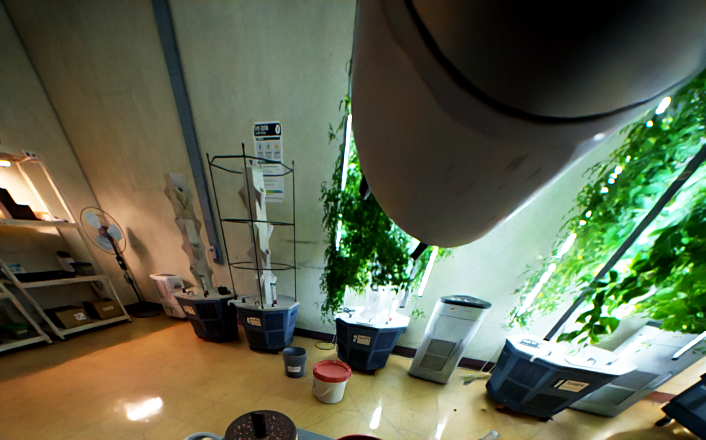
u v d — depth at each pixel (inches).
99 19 67.80
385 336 71.80
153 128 80.57
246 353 95.69
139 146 85.82
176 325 119.04
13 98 79.54
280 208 82.52
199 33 62.64
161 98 74.47
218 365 86.01
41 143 87.66
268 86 64.42
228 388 73.78
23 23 74.66
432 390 78.86
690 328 38.62
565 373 53.52
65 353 87.89
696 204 33.98
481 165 2.01
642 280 38.84
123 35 68.18
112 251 117.54
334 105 62.36
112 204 105.25
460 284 78.09
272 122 68.82
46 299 100.75
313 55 58.24
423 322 90.24
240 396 70.52
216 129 74.58
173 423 59.36
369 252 52.97
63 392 67.83
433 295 83.05
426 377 83.52
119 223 110.44
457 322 68.14
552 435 62.74
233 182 82.51
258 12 57.00
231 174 81.14
